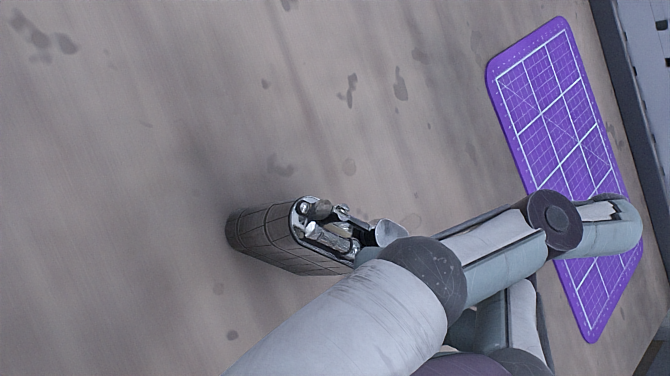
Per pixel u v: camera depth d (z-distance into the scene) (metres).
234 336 0.260
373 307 0.104
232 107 0.276
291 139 0.298
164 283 0.241
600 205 0.149
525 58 0.478
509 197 0.436
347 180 0.322
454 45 0.413
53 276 0.212
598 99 0.574
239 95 0.280
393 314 0.103
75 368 0.213
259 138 0.285
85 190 0.224
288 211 0.227
